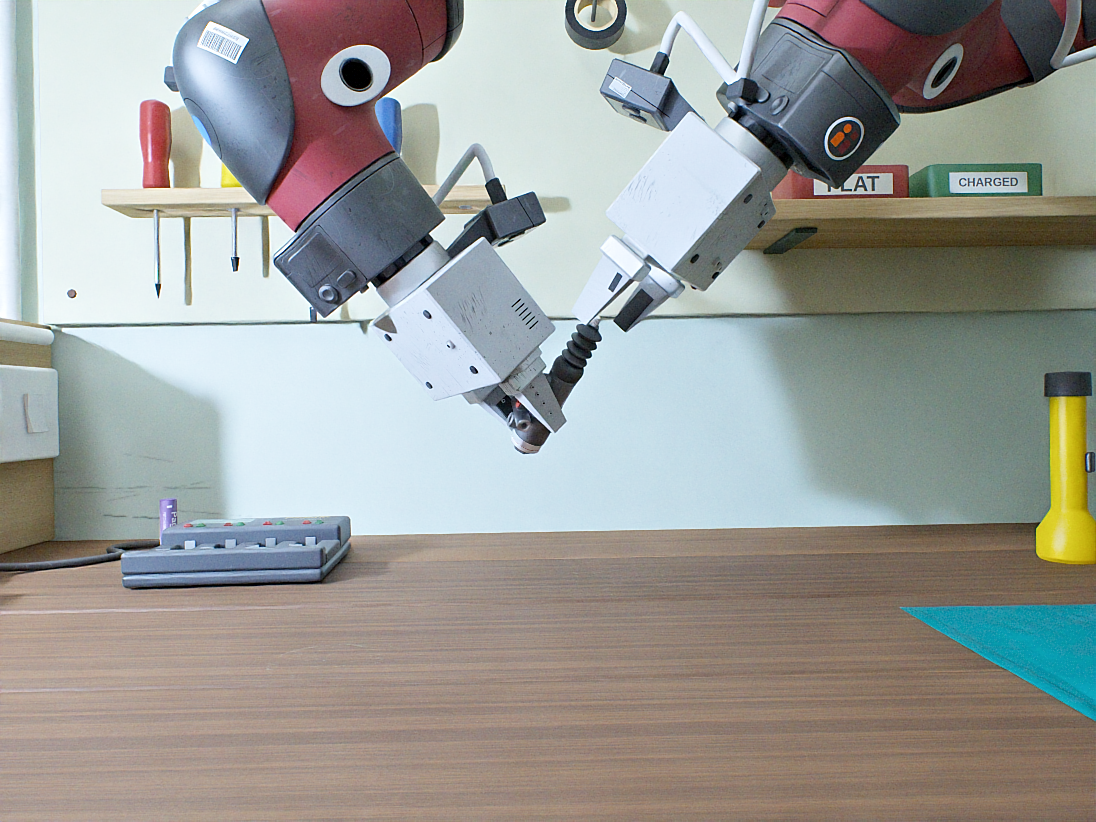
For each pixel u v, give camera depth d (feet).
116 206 2.472
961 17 1.416
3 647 1.453
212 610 1.698
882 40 1.416
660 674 1.250
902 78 1.483
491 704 1.130
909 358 2.733
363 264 1.588
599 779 0.898
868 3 1.391
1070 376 2.032
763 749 0.969
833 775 0.899
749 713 1.082
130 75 2.627
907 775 0.896
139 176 2.629
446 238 2.645
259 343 2.698
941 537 2.450
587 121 2.651
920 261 2.669
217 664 1.335
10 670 1.321
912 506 2.734
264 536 2.142
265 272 2.636
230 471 2.698
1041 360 2.740
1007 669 1.237
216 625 1.578
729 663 1.297
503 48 2.646
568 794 0.865
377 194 1.558
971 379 2.736
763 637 1.437
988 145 2.672
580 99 2.650
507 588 1.849
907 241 2.562
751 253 2.661
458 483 2.710
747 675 1.247
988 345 2.737
